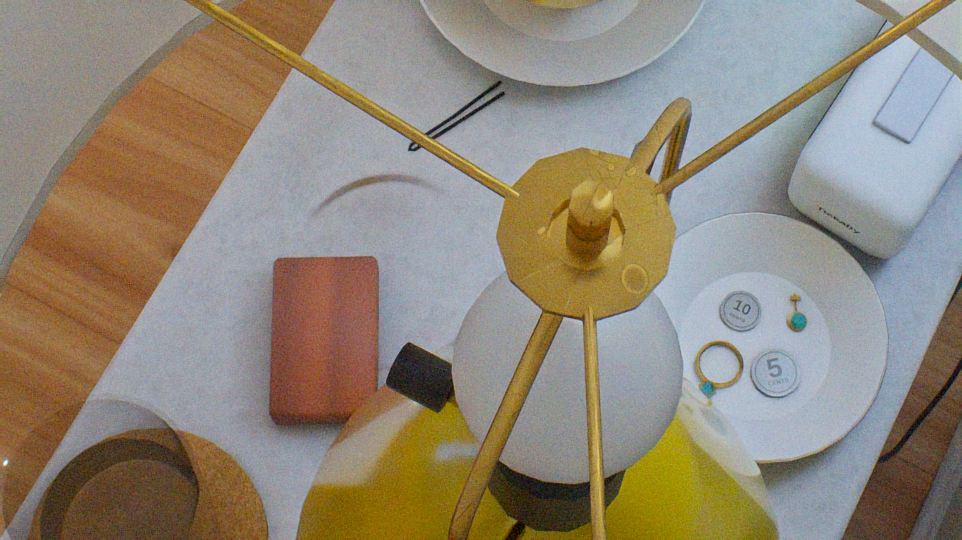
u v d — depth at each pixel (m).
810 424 0.877
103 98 0.547
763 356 0.895
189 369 0.893
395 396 0.667
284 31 1.631
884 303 0.912
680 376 0.450
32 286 1.542
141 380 0.891
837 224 0.892
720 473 0.623
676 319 0.900
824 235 0.900
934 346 1.539
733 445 0.688
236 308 0.905
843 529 0.873
